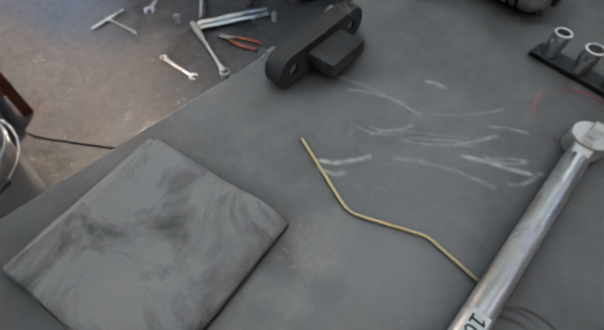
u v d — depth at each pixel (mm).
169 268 254
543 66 391
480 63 393
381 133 340
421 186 308
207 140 334
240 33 1738
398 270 268
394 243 280
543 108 358
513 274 244
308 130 341
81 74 1579
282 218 280
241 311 252
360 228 287
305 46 354
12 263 258
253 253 264
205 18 1768
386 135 338
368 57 398
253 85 374
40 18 1796
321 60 358
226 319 249
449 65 391
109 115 1450
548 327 247
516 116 352
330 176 313
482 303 233
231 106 358
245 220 272
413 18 437
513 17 439
